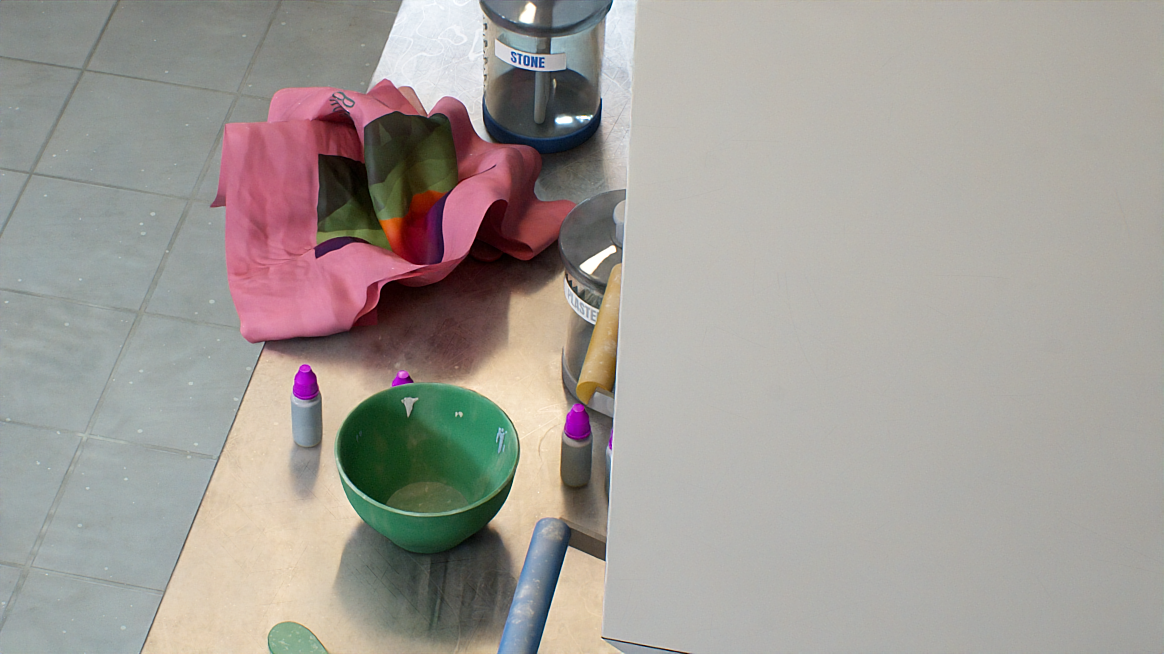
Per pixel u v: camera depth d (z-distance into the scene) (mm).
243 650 2153
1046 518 1426
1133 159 1278
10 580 3399
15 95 3972
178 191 3841
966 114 1284
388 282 2410
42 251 3767
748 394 1420
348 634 2162
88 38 4051
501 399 2320
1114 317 1337
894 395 1399
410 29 2626
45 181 3856
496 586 2192
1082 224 1308
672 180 1347
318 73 3997
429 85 2575
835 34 1273
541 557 1702
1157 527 1413
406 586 2192
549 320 2378
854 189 1325
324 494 2255
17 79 3995
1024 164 1294
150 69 4006
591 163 2505
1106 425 1379
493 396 2322
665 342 1411
